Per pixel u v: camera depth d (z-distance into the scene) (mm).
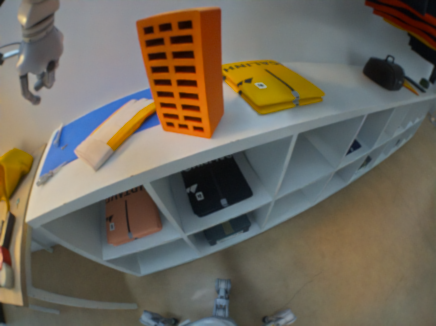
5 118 227
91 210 574
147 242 582
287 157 510
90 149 326
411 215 1041
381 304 669
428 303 516
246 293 827
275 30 559
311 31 601
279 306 773
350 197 1186
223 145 362
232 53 586
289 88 424
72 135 398
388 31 673
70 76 354
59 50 131
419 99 769
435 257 745
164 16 179
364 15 558
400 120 865
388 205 1123
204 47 224
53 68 141
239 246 997
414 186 1226
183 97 305
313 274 874
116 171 316
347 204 1151
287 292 821
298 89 426
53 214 259
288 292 821
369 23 607
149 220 589
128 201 627
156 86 289
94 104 480
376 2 333
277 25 543
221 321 523
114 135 352
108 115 444
